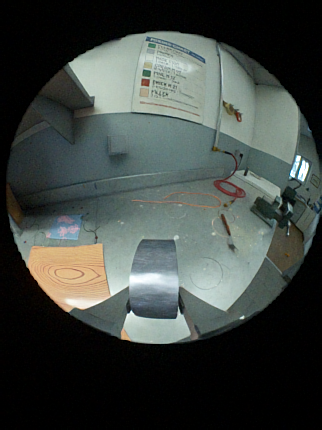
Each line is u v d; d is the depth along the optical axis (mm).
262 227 305
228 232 293
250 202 493
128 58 162
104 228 291
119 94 276
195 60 234
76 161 339
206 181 709
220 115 498
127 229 306
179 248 261
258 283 439
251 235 279
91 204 385
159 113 393
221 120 559
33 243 108
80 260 166
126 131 386
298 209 925
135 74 235
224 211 418
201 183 669
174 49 164
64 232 221
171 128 466
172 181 611
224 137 656
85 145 329
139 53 155
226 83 384
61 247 170
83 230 261
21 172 144
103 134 346
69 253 168
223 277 166
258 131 758
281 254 613
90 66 115
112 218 338
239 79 368
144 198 470
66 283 87
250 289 423
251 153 955
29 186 208
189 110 435
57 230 214
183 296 50
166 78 291
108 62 142
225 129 618
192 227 336
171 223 349
